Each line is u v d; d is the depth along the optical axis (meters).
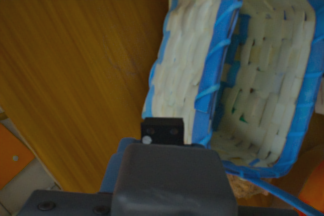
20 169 1.210
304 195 0.522
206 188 0.074
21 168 1.212
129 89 0.363
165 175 0.078
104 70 0.341
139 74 0.365
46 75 0.310
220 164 0.087
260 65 0.393
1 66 0.287
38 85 0.308
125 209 0.070
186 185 0.074
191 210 0.070
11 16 0.283
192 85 0.285
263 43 0.394
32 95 0.308
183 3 0.319
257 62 0.397
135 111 0.374
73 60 0.321
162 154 0.088
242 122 0.398
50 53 0.308
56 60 0.312
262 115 0.385
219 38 0.259
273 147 0.375
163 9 0.363
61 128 0.331
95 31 0.327
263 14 0.387
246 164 0.341
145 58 0.365
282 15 0.375
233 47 0.412
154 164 0.083
